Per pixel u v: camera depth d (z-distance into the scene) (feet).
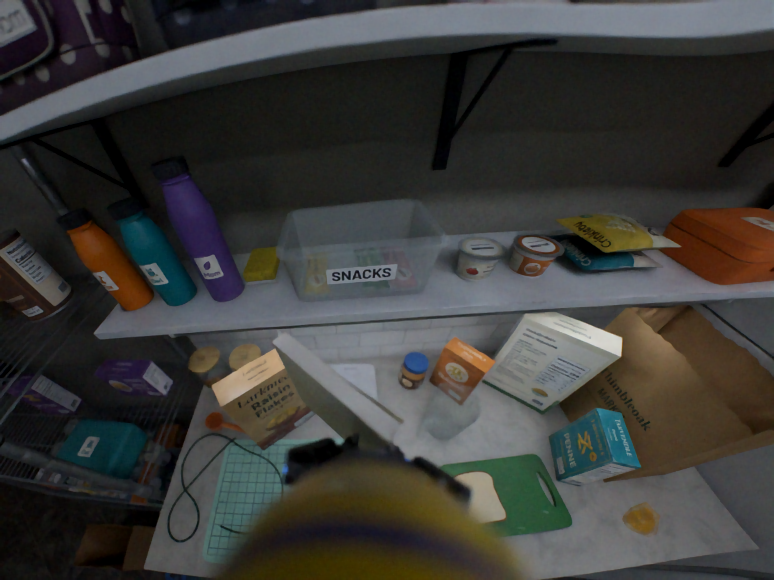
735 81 0.963
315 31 0.538
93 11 0.625
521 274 1.340
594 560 1.483
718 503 1.524
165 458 3.036
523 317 1.822
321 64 0.972
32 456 1.202
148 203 1.588
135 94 0.677
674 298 1.153
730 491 1.536
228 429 2.492
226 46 0.556
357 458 0.393
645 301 1.179
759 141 1.080
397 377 2.689
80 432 2.073
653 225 1.598
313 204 1.609
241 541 0.191
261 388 1.721
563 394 1.950
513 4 0.479
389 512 0.169
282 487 2.060
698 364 1.507
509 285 1.315
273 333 2.575
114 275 1.355
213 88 1.147
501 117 1.215
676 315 1.633
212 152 1.372
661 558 1.404
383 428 0.653
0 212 1.566
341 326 2.481
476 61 1.049
